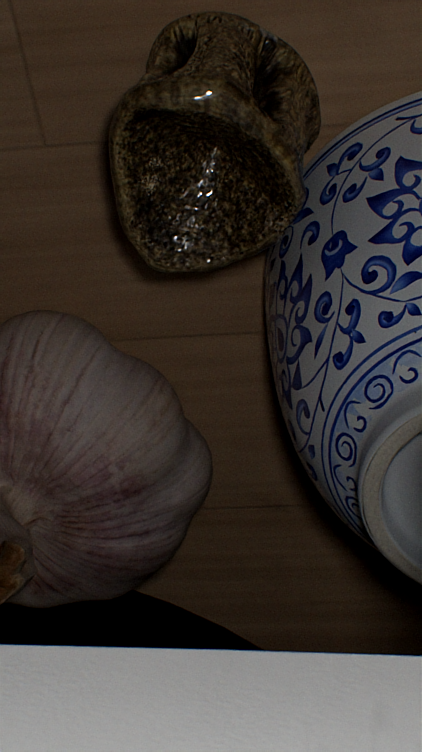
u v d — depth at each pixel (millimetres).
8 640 398
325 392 320
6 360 351
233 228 326
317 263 327
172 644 407
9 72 343
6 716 131
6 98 347
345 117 340
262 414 383
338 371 317
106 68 340
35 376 348
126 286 368
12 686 135
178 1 331
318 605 413
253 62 326
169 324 372
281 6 329
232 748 127
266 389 379
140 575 365
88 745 127
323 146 344
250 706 133
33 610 404
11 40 339
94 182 355
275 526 400
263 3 329
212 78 309
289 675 138
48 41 339
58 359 350
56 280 370
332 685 137
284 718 131
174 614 413
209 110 309
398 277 312
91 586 365
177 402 361
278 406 381
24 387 348
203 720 130
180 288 367
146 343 376
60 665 139
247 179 324
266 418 383
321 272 325
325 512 396
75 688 135
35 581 363
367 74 335
